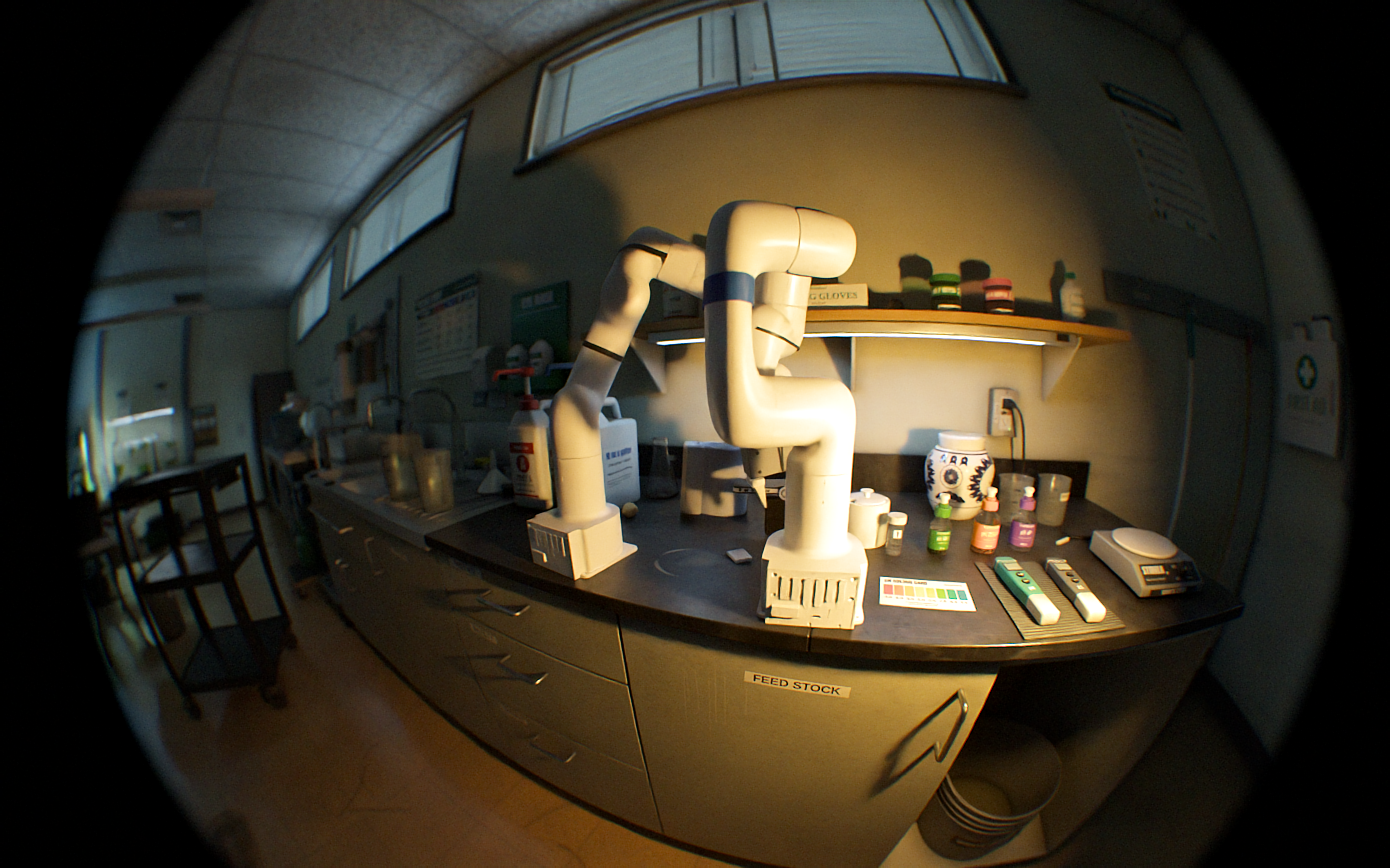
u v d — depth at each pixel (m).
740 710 0.459
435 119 1.296
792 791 0.460
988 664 0.332
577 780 0.679
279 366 3.116
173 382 1.310
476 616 0.653
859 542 0.454
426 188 1.520
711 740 0.490
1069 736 0.486
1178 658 0.246
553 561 0.536
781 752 0.450
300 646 1.037
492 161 1.242
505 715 0.720
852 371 0.851
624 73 1.022
